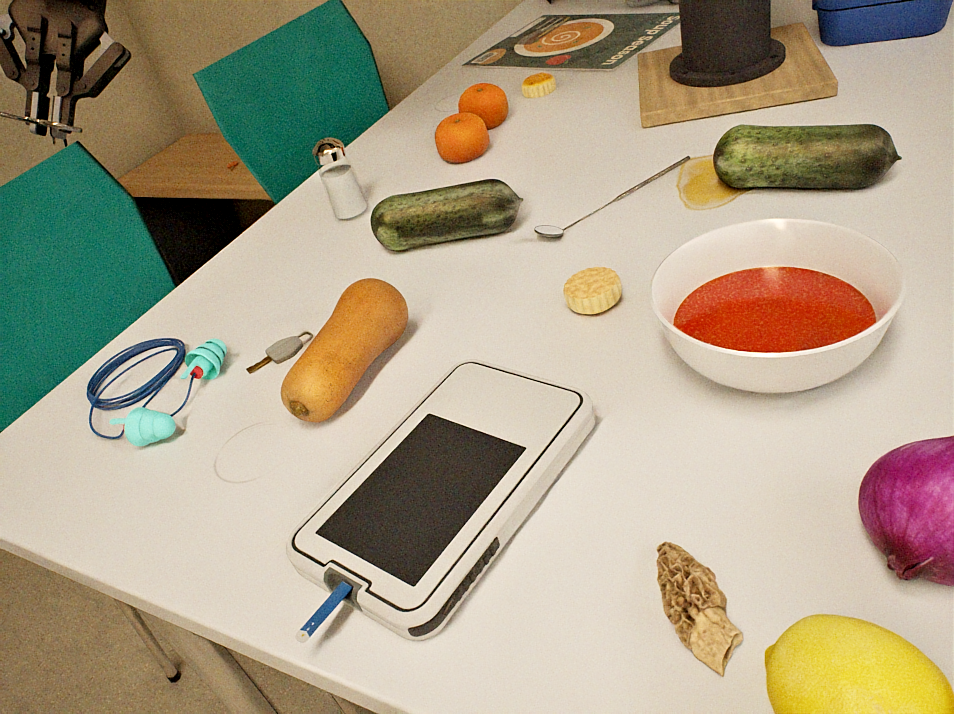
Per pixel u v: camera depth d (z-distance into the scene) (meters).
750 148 0.641
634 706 0.347
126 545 0.510
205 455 0.566
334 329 0.565
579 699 0.355
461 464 0.458
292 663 0.411
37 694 1.338
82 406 0.660
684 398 0.492
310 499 0.502
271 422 0.578
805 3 1.009
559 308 0.603
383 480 0.463
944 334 0.481
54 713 1.298
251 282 0.766
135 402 0.642
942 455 0.342
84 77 0.710
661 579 0.381
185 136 2.194
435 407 0.504
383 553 0.419
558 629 0.386
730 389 0.489
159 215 2.102
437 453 0.470
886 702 0.269
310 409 0.538
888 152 0.602
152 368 0.682
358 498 0.456
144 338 0.728
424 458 0.470
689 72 0.846
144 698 1.278
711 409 0.479
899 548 0.344
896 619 0.349
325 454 0.534
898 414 0.440
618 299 0.579
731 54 0.810
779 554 0.389
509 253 0.688
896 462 0.353
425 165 0.892
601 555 0.414
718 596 0.359
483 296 0.643
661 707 0.344
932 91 0.735
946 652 0.333
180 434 0.594
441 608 0.389
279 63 1.353
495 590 0.413
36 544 0.533
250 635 0.429
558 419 0.467
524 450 0.454
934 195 0.600
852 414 0.449
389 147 0.964
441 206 0.692
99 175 1.097
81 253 1.071
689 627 0.354
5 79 1.783
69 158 1.067
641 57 0.948
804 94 0.776
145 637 1.197
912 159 0.649
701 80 0.825
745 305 0.505
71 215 1.063
